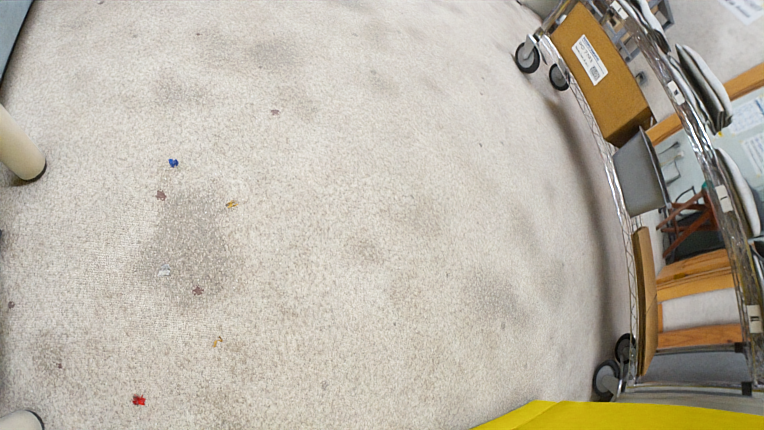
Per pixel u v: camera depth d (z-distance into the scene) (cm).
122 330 43.9
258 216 48.9
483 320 43.8
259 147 52.3
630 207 28.4
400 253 47.4
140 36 60.1
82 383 41.5
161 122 53.5
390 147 53.1
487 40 68.1
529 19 84.1
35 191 49.8
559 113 62.1
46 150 52.0
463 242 48.0
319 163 51.7
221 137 52.8
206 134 52.9
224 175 50.7
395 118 55.1
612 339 38.5
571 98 67.1
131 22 61.6
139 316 44.5
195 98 55.1
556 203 51.3
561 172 54.4
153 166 51.1
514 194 51.3
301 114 54.5
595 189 54.1
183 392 41.5
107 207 49.1
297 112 54.6
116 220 48.5
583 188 53.6
